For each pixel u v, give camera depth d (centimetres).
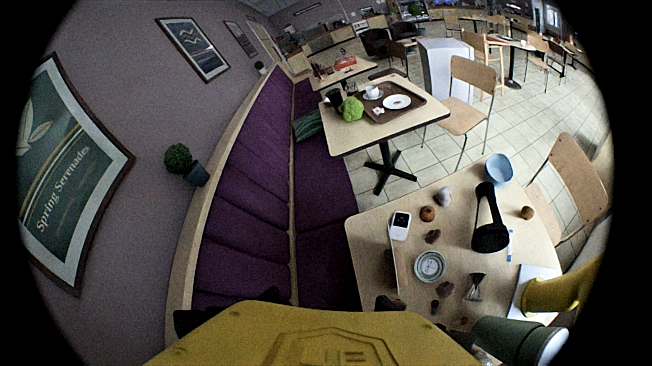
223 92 112.2
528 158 72.2
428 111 71.3
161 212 47.7
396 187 135.4
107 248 22.1
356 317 6.0
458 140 127.0
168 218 49.8
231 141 80.6
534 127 74.0
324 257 83.0
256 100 137.6
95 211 21.2
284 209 104.6
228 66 126.3
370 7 536.3
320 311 6.6
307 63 488.2
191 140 73.4
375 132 79.8
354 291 66.1
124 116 37.1
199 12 92.7
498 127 105.7
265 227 83.3
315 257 85.0
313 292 73.3
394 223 49.5
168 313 28.7
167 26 55.6
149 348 15.8
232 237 62.4
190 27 79.2
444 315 26.5
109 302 14.0
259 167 102.3
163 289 34.9
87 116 19.2
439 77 108.9
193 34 82.9
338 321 5.6
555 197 39.7
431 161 131.5
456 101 100.1
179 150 50.4
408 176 131.2
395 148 159.7
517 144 85.0
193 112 78.6
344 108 84.9
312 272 79.9
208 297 40.9
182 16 70.2
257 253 71.8
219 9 134.6
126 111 38.0
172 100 64.4
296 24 608.3
